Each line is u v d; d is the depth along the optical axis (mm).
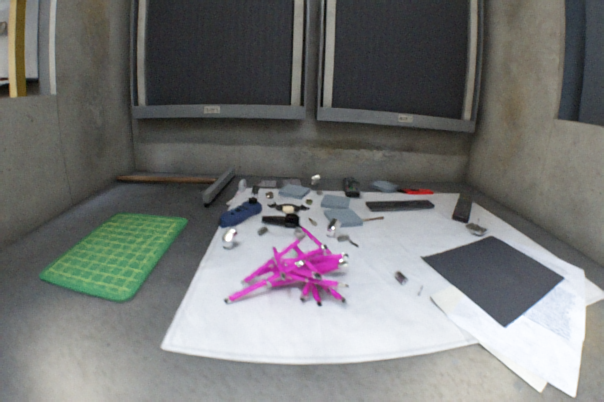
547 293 302
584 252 387
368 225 605
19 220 431
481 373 208
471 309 311
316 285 397
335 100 859
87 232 500
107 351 238
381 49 810
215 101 887
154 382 214
